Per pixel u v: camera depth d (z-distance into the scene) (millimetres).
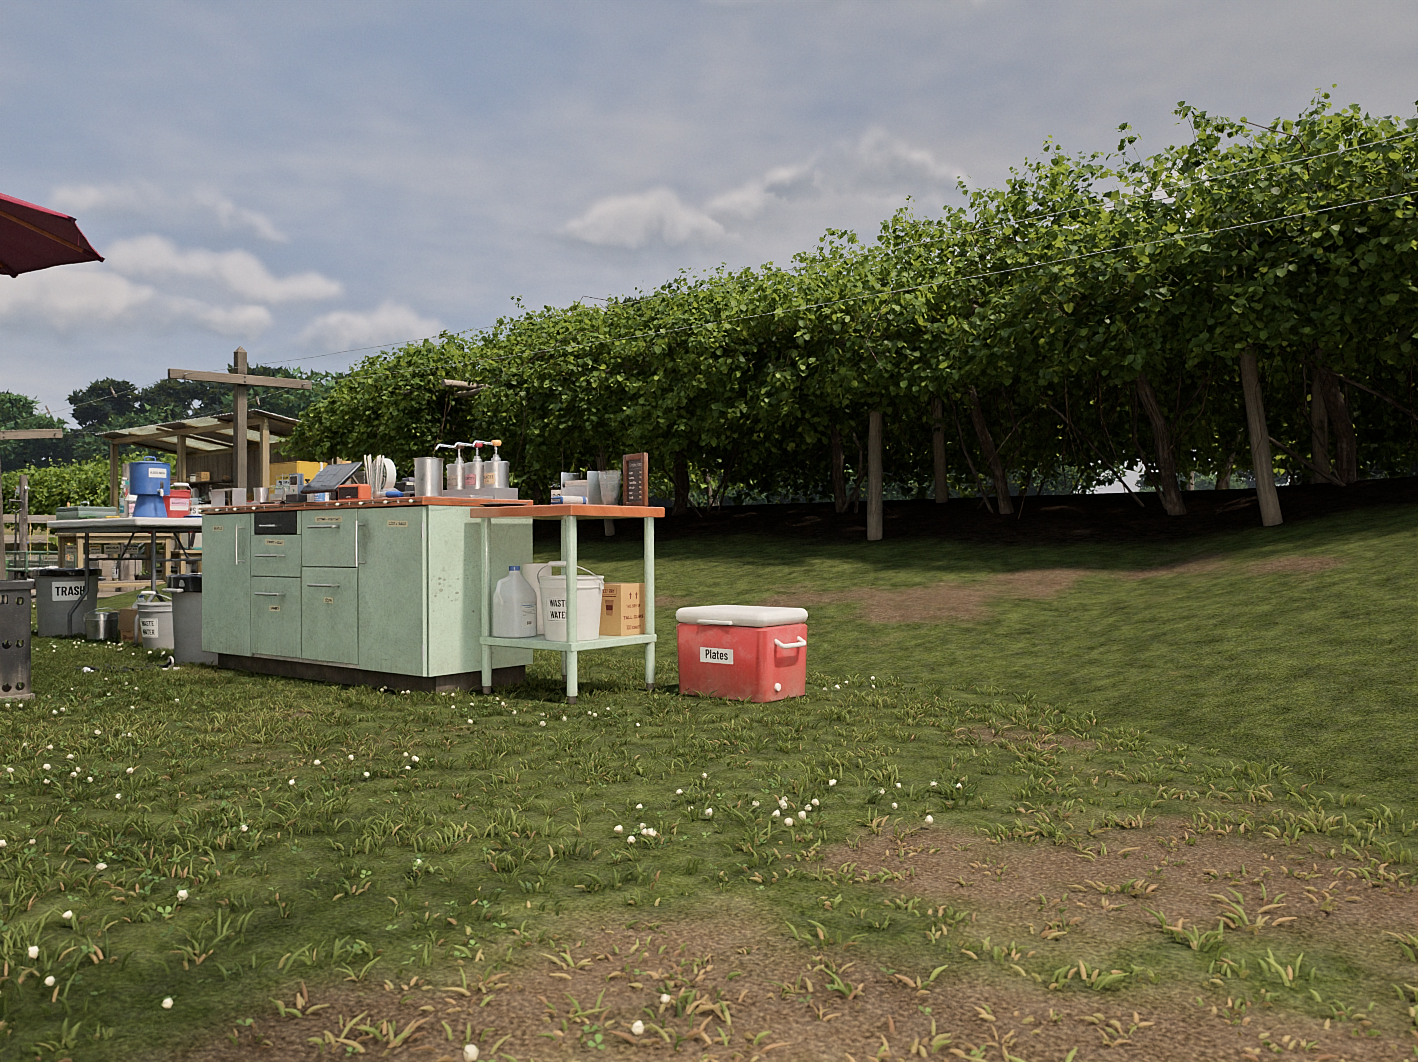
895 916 1648
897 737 3157
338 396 11379
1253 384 6028
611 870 1890
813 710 3675
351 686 4367
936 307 7201
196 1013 1316
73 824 2189
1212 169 5813
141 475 6005
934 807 2323
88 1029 1246
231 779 2586
